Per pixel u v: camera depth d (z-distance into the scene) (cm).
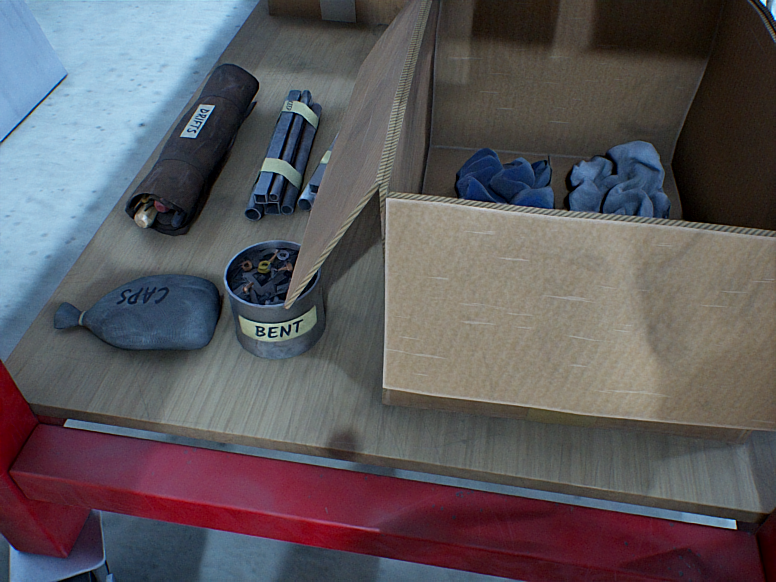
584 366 41.7
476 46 67.5
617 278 38.6
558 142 73.5
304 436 50.8
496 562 47.5
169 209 64.2
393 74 50.6
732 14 59.3
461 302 41.0
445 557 48.2
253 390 53.6
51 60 139.8
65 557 60.1
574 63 67.4
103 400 53.0
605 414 43.2
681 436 50.7
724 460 49.4
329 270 62.9
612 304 39.4
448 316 41.6
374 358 55.8
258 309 51.9
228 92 75.6
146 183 64.4
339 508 48.5
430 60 64.5
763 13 54.0
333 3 96.1
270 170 68.6
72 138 128.3
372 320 58.7
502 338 41.7
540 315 40.5
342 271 62.8
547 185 67.0
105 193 117.0
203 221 67.6
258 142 77.0
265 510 48.4
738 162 56.9
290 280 53.9
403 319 42.2
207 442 83.5
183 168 66.0
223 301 60.2
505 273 39.6
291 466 50.8
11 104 129.6
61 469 50.6
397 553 49.1
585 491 48.5
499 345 42.0
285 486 49.7
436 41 67.6
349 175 47.8
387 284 41.2
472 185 65.4
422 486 49.7
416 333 42.5
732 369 40.5
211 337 56.6
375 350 56.4
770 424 42.2
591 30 64.8
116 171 121.3
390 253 40.3
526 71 68.8
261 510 48.4
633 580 46.0
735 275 37.8
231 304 54.1
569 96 69.9
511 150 74.9
